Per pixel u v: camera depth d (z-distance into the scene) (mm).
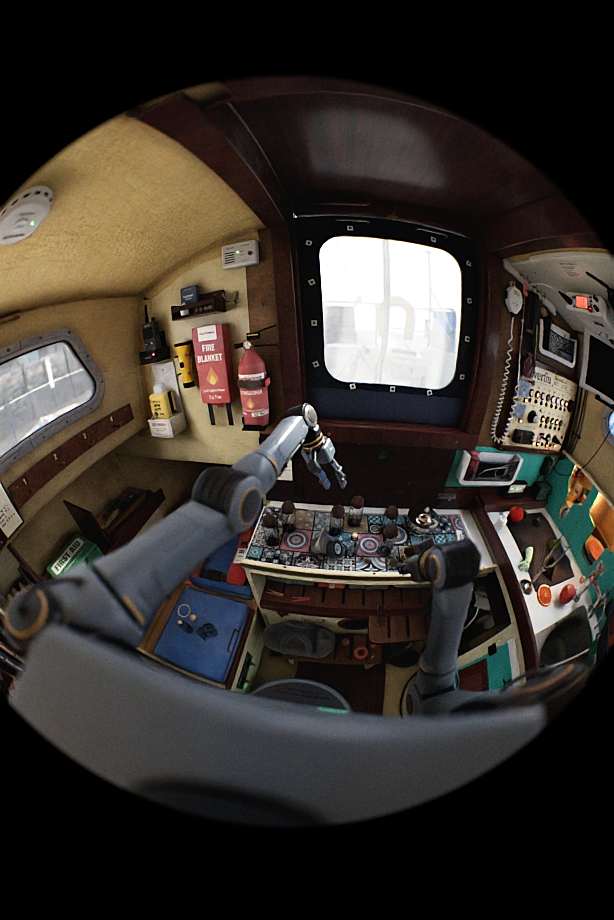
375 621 713
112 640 111
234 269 553
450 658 209
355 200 387
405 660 828
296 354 645
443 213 328
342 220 434
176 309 572
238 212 355
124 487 1131
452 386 636
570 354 352
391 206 366
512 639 304
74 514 710
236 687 611
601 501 313
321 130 109
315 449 607
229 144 105
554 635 222
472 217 278
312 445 604
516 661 232
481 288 431
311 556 705
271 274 550
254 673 858
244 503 328
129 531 839
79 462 554
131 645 129
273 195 302
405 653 862
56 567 521
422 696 199
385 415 738
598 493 295
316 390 742
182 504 1339
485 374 540
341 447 771
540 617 276
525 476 669
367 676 826
